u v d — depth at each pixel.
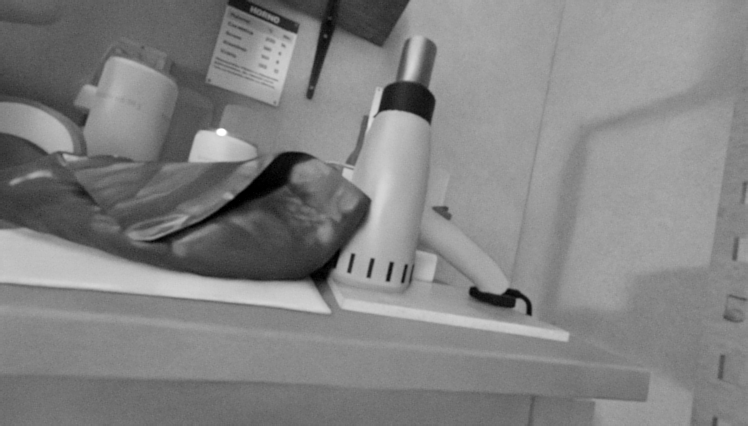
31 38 0.520
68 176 0.208
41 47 0.524
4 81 0.509
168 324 0.117
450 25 0.799
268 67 0.642
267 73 0.642
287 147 0.658
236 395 0.154
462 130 0.810
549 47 0.917
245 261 0.189
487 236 0.836
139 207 0.186
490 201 0.840
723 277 0.248
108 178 0.198
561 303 0.702
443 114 0.790
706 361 0.245
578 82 0.812
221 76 0.612
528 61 0.889
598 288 0.633
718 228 0.257
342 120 0.700
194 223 0.188
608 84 0.729
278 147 0.652
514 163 0.869
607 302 0.610
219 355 0.123
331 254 0.226
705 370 0.245
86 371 0.109
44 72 0.525
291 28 0.659
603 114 0.721
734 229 0.249
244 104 0.629
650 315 0.541
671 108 0.592
